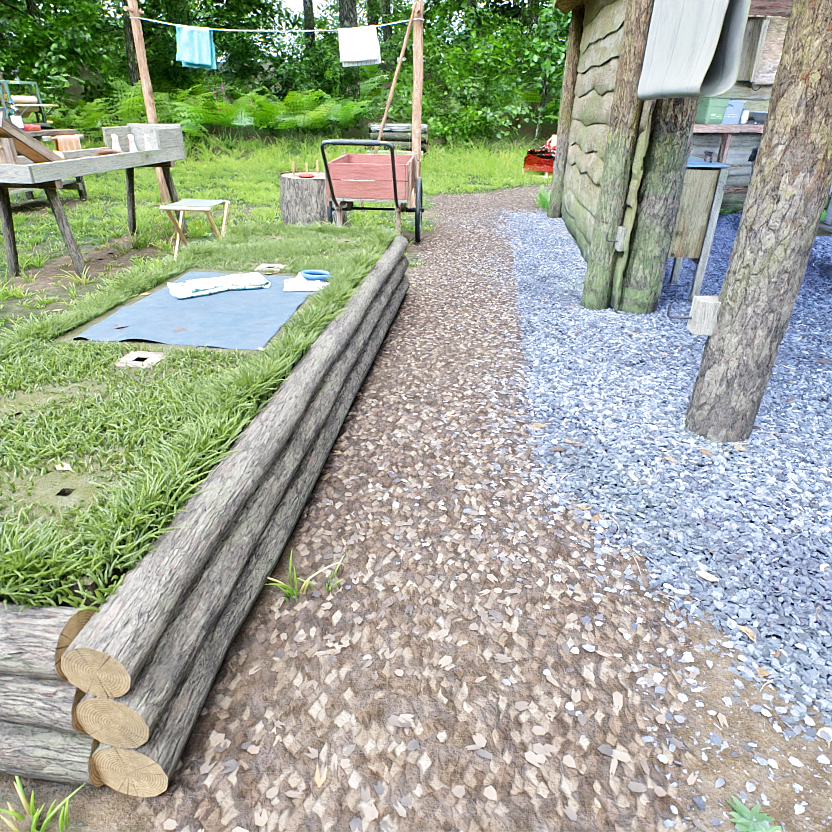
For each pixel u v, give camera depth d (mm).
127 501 1056
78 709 889
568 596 1398
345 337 2046
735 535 1617
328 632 1290
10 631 854
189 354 1710
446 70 13255
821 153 1651
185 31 5844
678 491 1800
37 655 841
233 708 1124
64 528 1026
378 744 1067
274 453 1373
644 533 1620
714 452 2017
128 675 838
